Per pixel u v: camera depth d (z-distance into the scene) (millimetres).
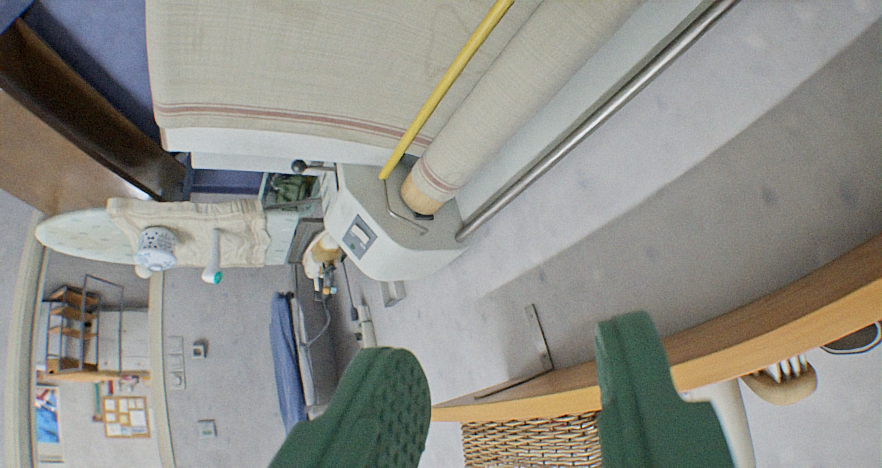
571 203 547
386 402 64
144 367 2953
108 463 2337
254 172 1873
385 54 440
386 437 60
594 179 507
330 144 584
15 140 601
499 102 437
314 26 370
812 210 230
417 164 603
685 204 379
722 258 332
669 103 390
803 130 233
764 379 167
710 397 189
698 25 275
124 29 840
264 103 456
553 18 339
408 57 453
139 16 831
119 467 2397
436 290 899
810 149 228
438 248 656
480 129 477
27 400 807
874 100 150
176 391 1253
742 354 164
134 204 626
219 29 326
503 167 618
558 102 506
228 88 409
